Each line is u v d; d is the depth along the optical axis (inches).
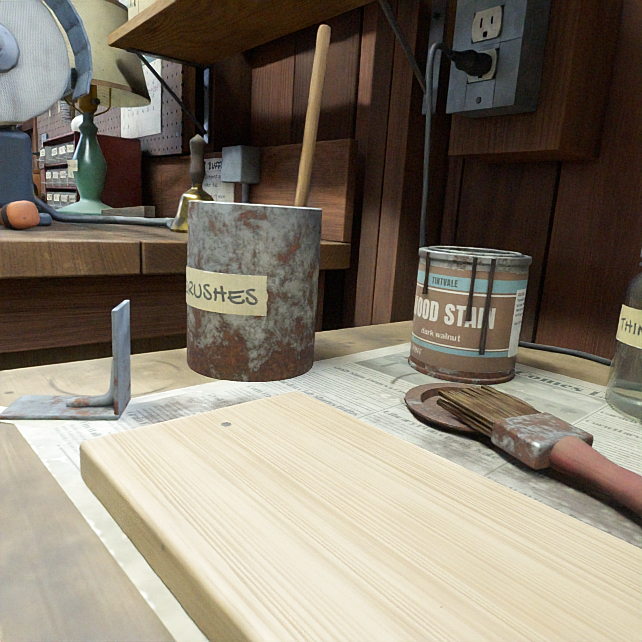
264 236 13.82
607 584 6.10
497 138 22.74
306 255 14.68
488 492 8.03
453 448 11.21
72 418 11.39
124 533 7.68
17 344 22.51
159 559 6.66
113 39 36.91
